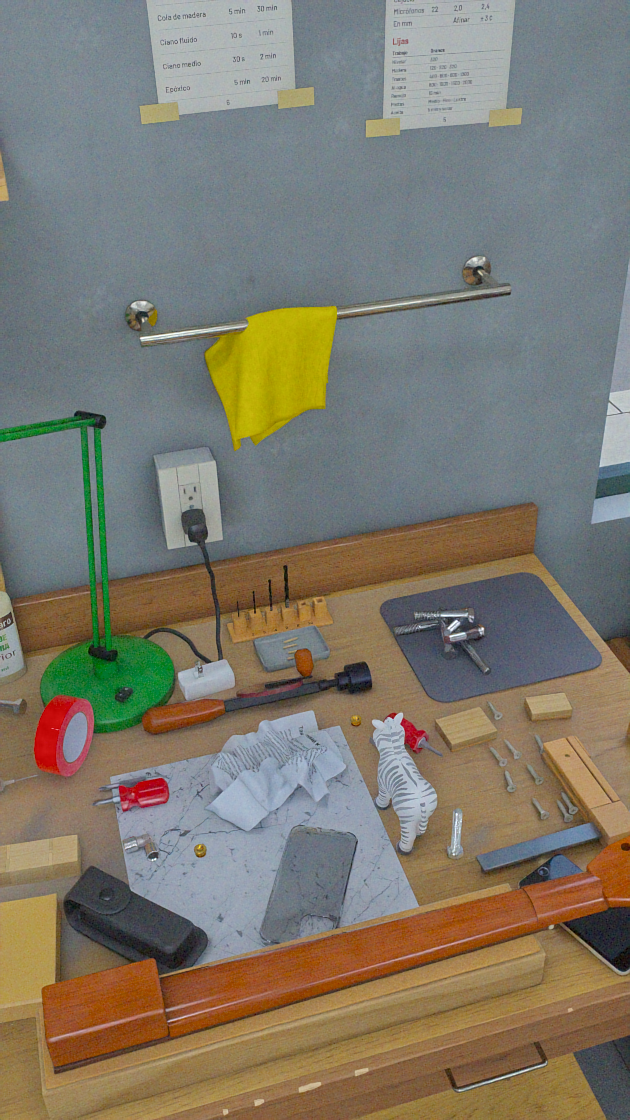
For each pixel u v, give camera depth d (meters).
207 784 1.252
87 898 1.075
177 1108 0.947
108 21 1.080
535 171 1.295
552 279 1.383
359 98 1.190
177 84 1.130
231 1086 0.962
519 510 1.559
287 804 1.224
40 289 1.208
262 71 1.146
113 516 1.395
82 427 1.227
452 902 1.054
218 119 1.161
